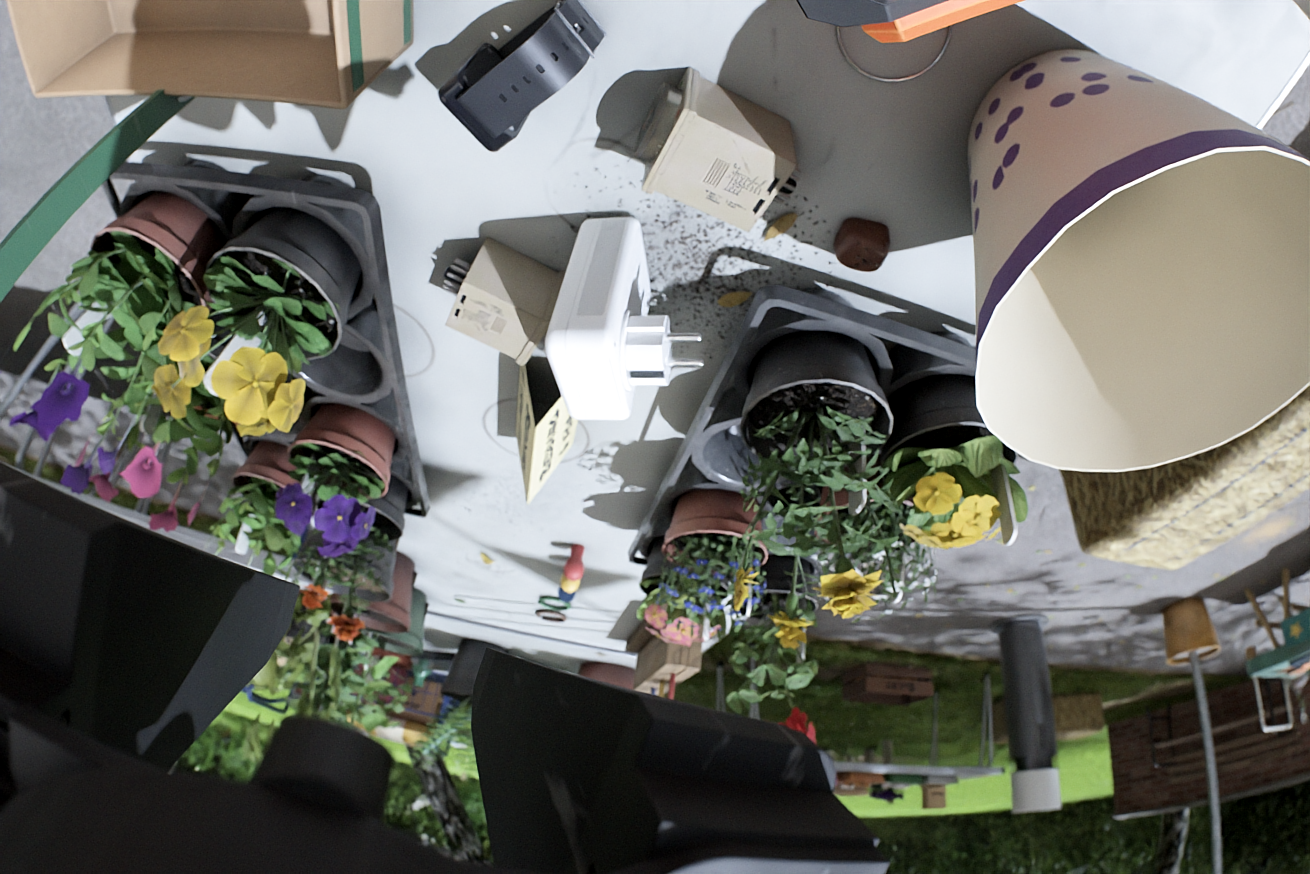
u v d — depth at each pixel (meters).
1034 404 0.251
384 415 0.480
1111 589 2.347
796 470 0.327
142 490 0.298
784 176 0.258
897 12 0.113
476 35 0.253
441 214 0.350
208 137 0.301
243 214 0.300
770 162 0.253
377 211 0.305
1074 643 3.031
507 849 0.083
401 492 0.564
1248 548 1.904
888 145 0.278
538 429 0.418
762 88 0.264
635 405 0.493
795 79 0.257
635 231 0.328
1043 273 0.280
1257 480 0.991
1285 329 0.175
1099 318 0.262
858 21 0.122
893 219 0.315
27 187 1.070
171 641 0.066
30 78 0.180
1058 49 0.214
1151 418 0.236
